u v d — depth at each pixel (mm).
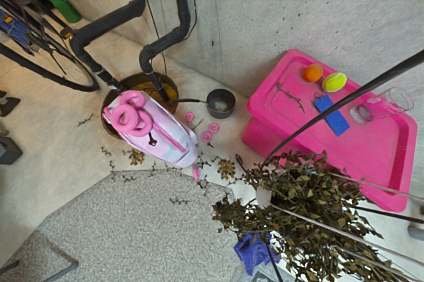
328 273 172
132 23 800
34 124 747
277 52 469
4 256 524
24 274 507
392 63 301
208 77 881
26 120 755
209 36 580
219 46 601
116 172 666
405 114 342
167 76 879
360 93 100
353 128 336
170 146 361
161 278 530
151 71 631
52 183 639
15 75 878
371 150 317
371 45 300
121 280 520
